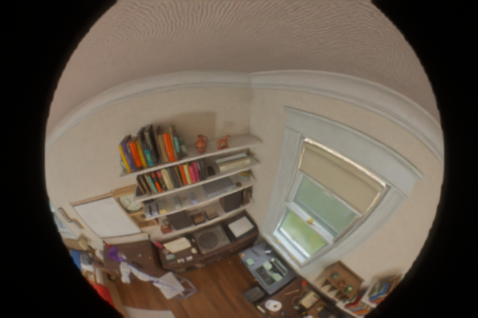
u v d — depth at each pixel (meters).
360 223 0.461
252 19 0.135
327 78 0.454
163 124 0.832
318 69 0.417
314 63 0.350
